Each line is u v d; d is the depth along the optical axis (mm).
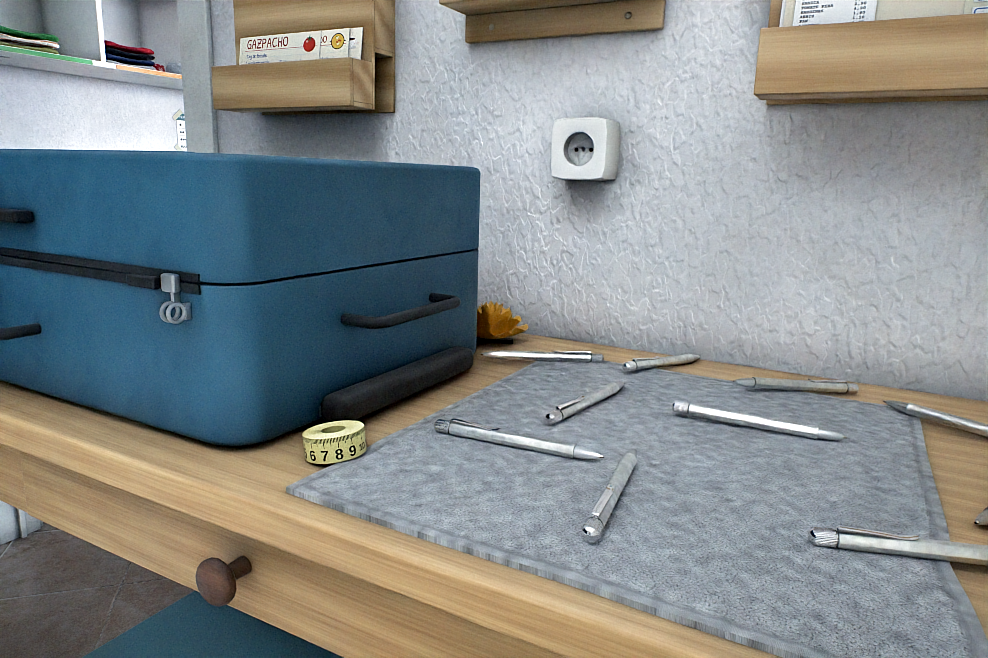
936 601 340
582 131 804
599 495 442
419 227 647
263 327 492
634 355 819
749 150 761
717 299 806
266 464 484
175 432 520
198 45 1120
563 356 759
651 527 404
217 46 1116
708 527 405
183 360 498
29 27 2199
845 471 491
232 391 489
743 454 516
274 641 990
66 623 1495
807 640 308
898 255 711
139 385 529
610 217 851
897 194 701
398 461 485
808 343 767
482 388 673
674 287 828
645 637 314
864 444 545
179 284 480
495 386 667
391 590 385
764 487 461
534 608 340
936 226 690
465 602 360
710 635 316
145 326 513
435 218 669
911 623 322
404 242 629
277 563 474
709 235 798
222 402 490
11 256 588
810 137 730
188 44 1130
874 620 323
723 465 495
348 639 453
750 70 746
